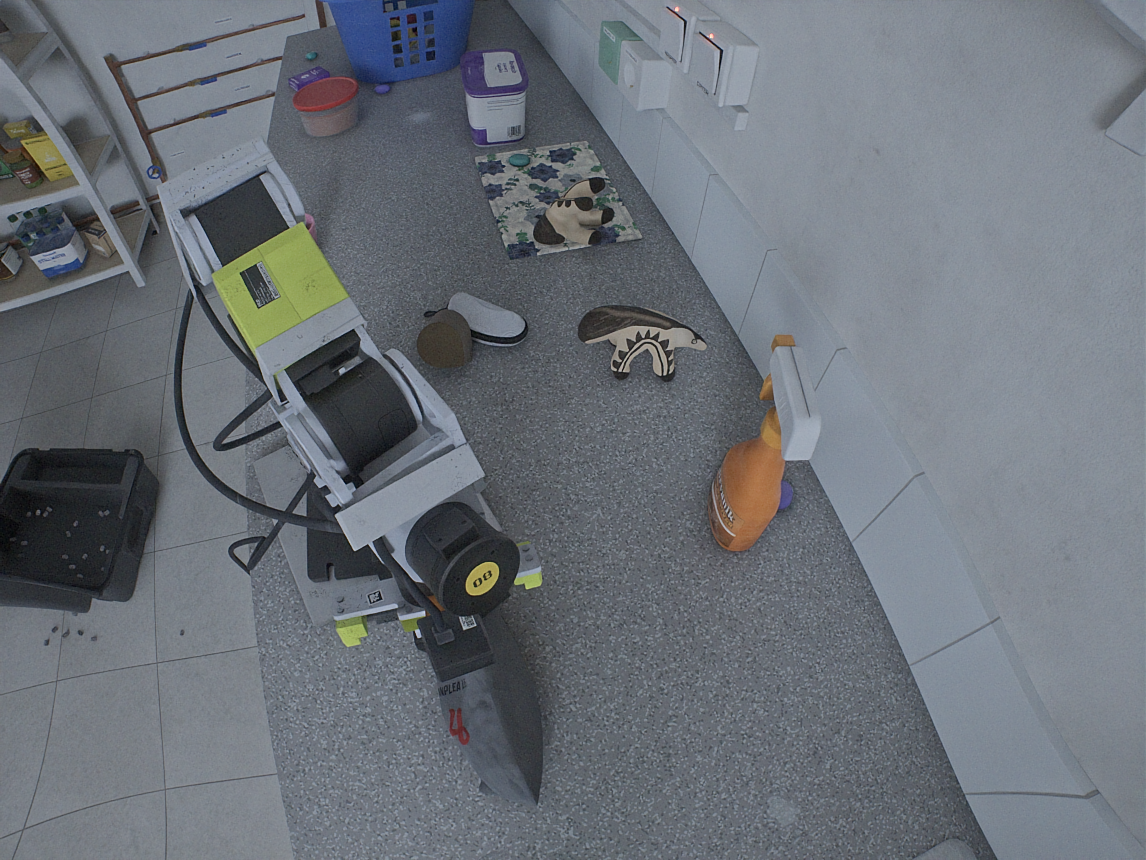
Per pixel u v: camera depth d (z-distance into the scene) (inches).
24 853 41.87
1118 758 13.13
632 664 21.82
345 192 37.15
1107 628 12.89
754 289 28.27
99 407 69.56
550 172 38.28
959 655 18.50
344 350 14.15
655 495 25.82
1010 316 14.83
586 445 27.09
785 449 18.30
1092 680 13.48
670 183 34.09
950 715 19.11
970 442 17.55
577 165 38.84
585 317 27.43
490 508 25.24
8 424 67.27
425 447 14.10
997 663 16.57
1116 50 10.13
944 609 19.19
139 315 79.10
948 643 19.08
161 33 68.13
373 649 21.70
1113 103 10.37
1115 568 12.49
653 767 19.64
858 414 22.66
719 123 28.00
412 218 35.58
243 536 61.06
